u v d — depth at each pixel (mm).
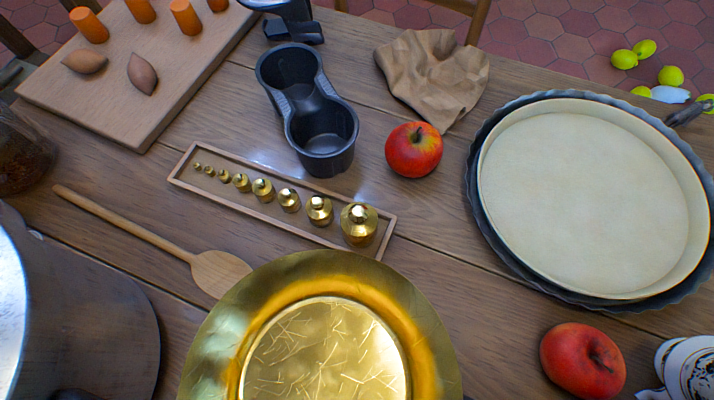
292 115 422
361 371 255
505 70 530
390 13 1673
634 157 457
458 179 458
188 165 468
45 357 218
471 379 365
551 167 453
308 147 480
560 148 464
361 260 262
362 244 404
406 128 422
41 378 214
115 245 431
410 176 440
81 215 449
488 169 454
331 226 429
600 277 396
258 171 462
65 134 500
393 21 1651
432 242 425
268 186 426
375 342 263
